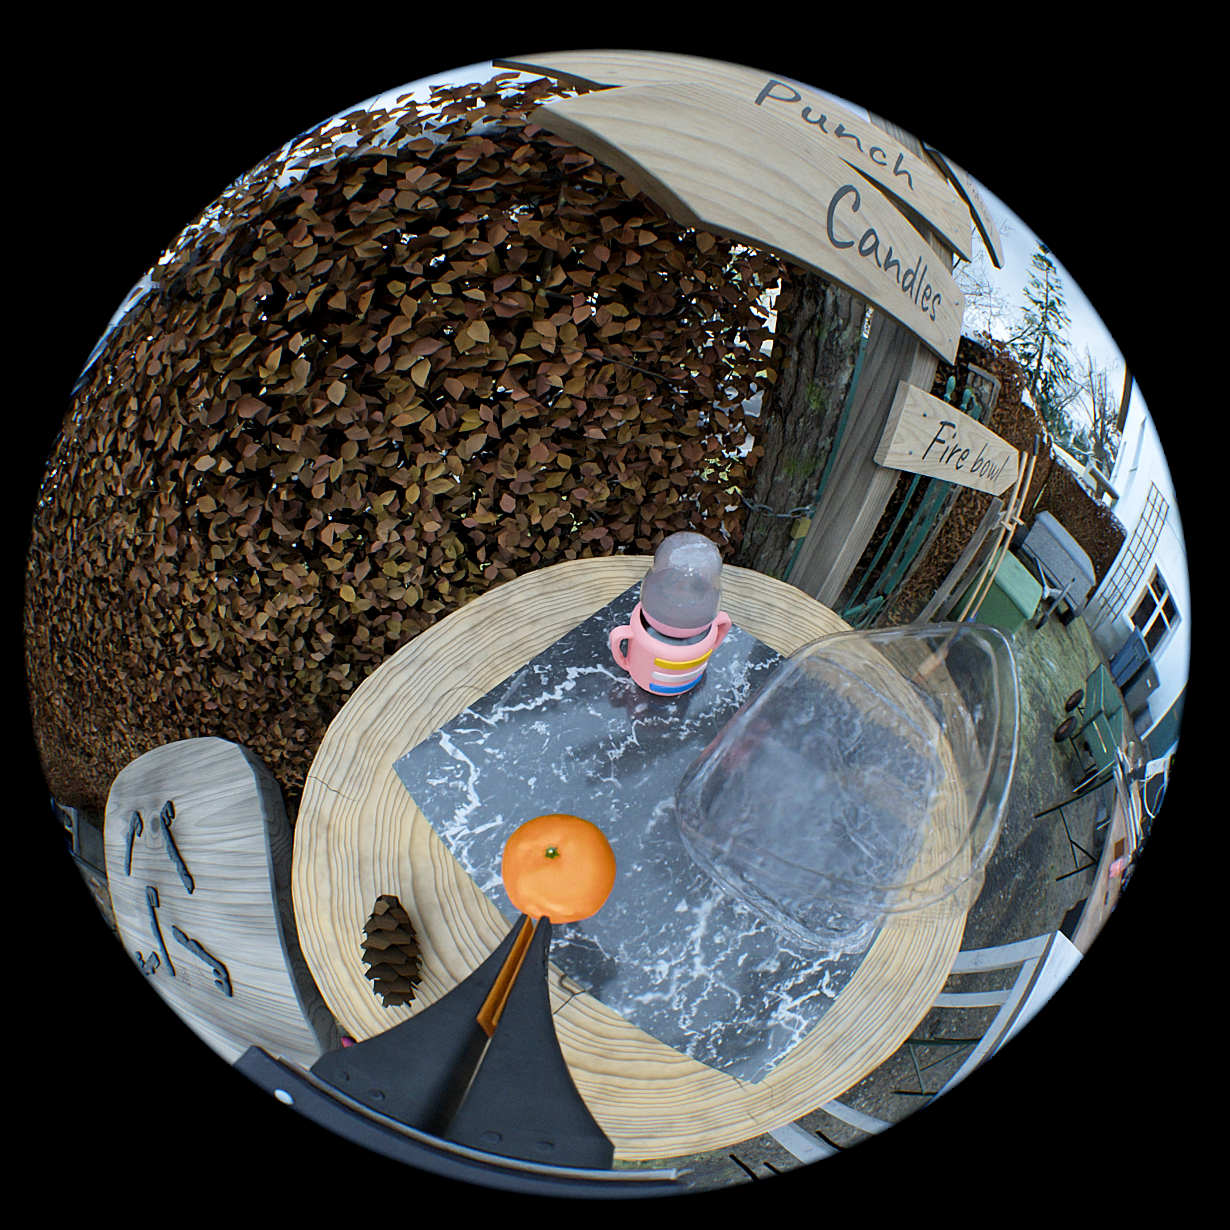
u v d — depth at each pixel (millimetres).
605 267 437
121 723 333
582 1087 84
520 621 346
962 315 162
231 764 245
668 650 244
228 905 134
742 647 323
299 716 656
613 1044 113
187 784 206
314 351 254
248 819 210
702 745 260
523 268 349
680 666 249
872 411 332
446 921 169
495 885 188
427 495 494
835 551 486
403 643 654
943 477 359
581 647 322
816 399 494
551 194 221
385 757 247
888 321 235
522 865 163
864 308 352
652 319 419
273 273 134
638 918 177
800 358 462
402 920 148
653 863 202
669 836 214
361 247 170
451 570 617
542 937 109
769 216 85
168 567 287
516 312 333
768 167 55
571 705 283
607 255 296
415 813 219
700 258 332
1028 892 483
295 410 442
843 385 481
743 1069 85
